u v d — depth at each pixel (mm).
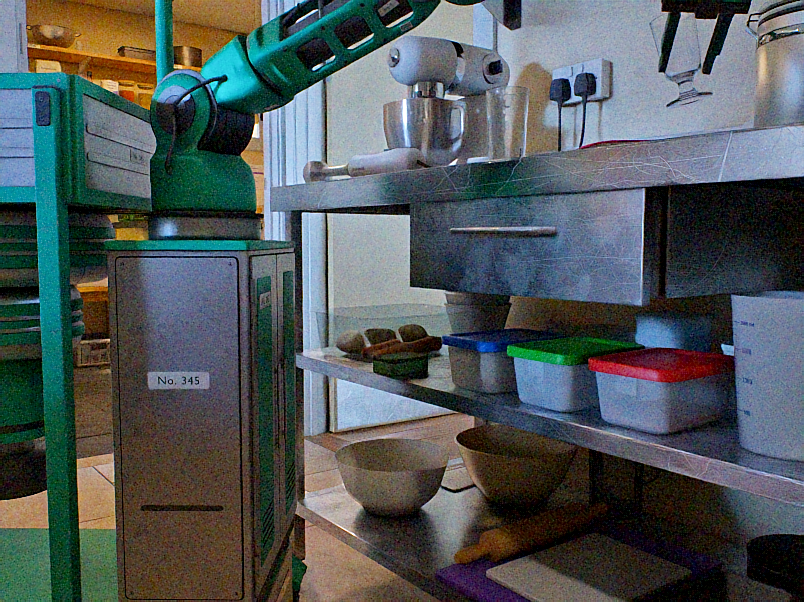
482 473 1664
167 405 1046
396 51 1642
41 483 1241
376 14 1012
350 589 1670
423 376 1405
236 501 1056
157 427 1049
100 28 4868
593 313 1772
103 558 1313
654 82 1611
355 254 3002
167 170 1080
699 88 1528
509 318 1998
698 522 1577
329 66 1058
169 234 1086
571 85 1748
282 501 1284
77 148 993
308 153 2897
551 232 1020
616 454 988
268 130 2953
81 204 1044
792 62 778
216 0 4720
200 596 1069
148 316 1036
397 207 1847
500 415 1161
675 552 1410
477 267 1152
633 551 1390
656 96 1608
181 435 1050
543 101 1865
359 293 3025
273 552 1204
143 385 1045
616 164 923
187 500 1057
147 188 1258
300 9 1066
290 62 1047
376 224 3048
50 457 1003
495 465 1630
